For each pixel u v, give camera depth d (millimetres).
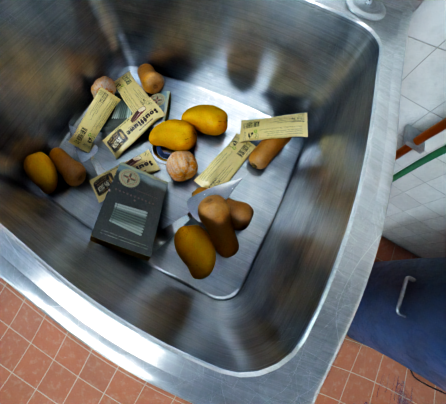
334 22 294
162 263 481
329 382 876
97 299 170
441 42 311
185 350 162
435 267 564
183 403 841
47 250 200
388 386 870
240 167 546
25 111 404
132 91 554
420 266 624
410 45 333
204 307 349
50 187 484
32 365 853
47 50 384
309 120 520
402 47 260
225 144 561
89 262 256
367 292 798
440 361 460
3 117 365
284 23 338
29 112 414
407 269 667
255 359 176
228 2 344
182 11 398
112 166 538
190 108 536
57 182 503
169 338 171
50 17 358
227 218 418
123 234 397
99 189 504
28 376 840
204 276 446
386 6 290
